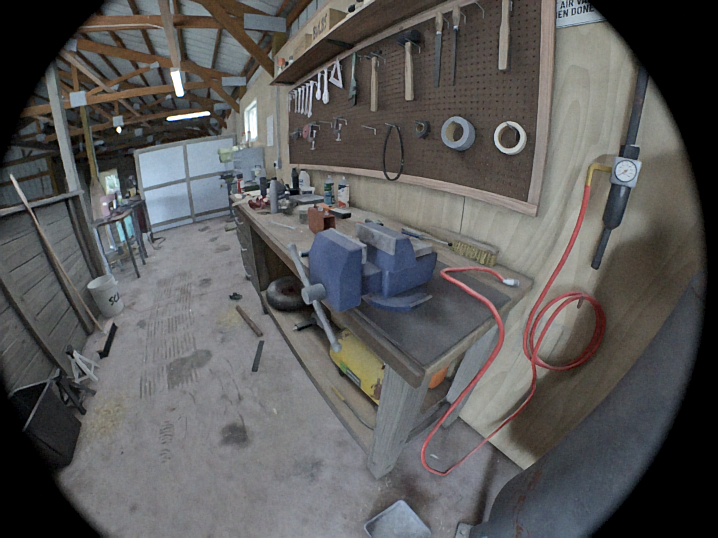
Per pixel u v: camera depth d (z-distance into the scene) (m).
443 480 0.826
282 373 1.466
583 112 0.410
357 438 0.918
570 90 0.414
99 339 1.496
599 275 0.494
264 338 1.756
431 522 0.658
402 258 0.507
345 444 1.043
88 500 0.529
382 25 0.825
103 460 0.708
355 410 1.008
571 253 0.565
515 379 0.817
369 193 1.382
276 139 2.470
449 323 0.515
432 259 0.597
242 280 2.537
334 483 0.852
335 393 1.096
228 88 4.567
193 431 1.006
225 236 3.874
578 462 0.282
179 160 4.137
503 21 0.421
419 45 0.741
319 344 1.406
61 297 1.231
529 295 0.727
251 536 0.599
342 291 0.452
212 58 3.018
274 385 1.375
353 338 1.105
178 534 0.540
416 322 0.523
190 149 4.175
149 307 2.003
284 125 2.195
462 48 0.609
